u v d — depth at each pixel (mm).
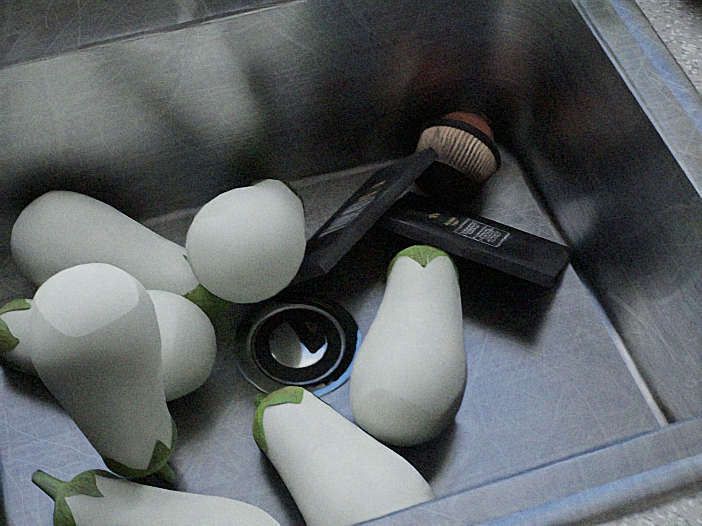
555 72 900
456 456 835
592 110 859
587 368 877
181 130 897
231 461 831
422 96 953
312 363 874
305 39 874
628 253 854
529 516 621
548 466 639
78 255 849
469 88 961
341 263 929
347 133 955
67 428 845
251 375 869
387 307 839
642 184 815
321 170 975
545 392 865
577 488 632
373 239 943
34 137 857
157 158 909
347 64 904
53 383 712
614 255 874
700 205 754
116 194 921
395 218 891
